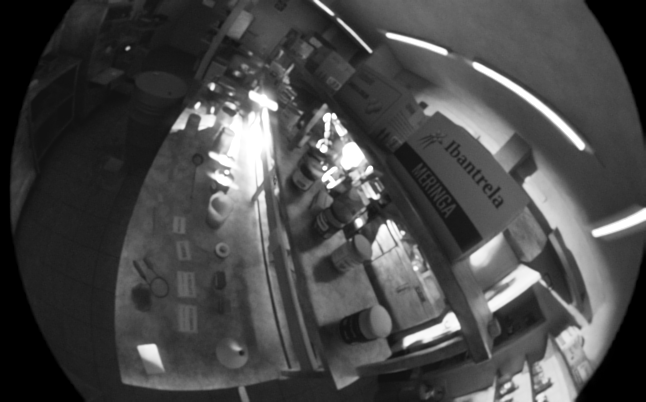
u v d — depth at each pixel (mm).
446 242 297
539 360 734
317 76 909
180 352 378
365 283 1057
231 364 455
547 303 1071
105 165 1032
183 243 669
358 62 5314
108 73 837
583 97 341
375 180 1799
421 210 351
